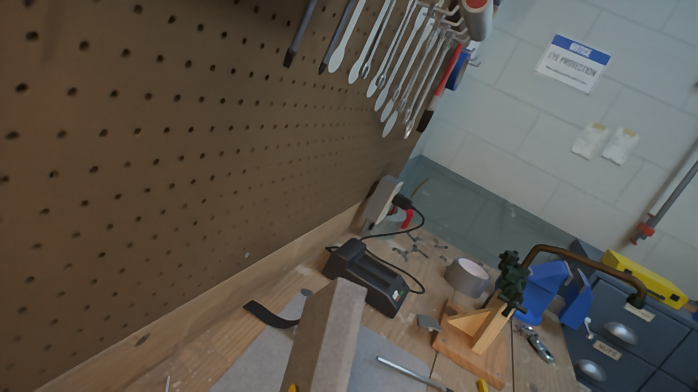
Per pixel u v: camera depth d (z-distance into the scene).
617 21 1.462
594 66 1.506
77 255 0.278
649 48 1.440
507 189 1.679
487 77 1.642
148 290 0.381
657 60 1.437
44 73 0.197
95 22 0.206
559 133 1.582
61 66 0.202
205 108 0.318
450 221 1.779
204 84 0.303
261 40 0.336
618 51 1.474
